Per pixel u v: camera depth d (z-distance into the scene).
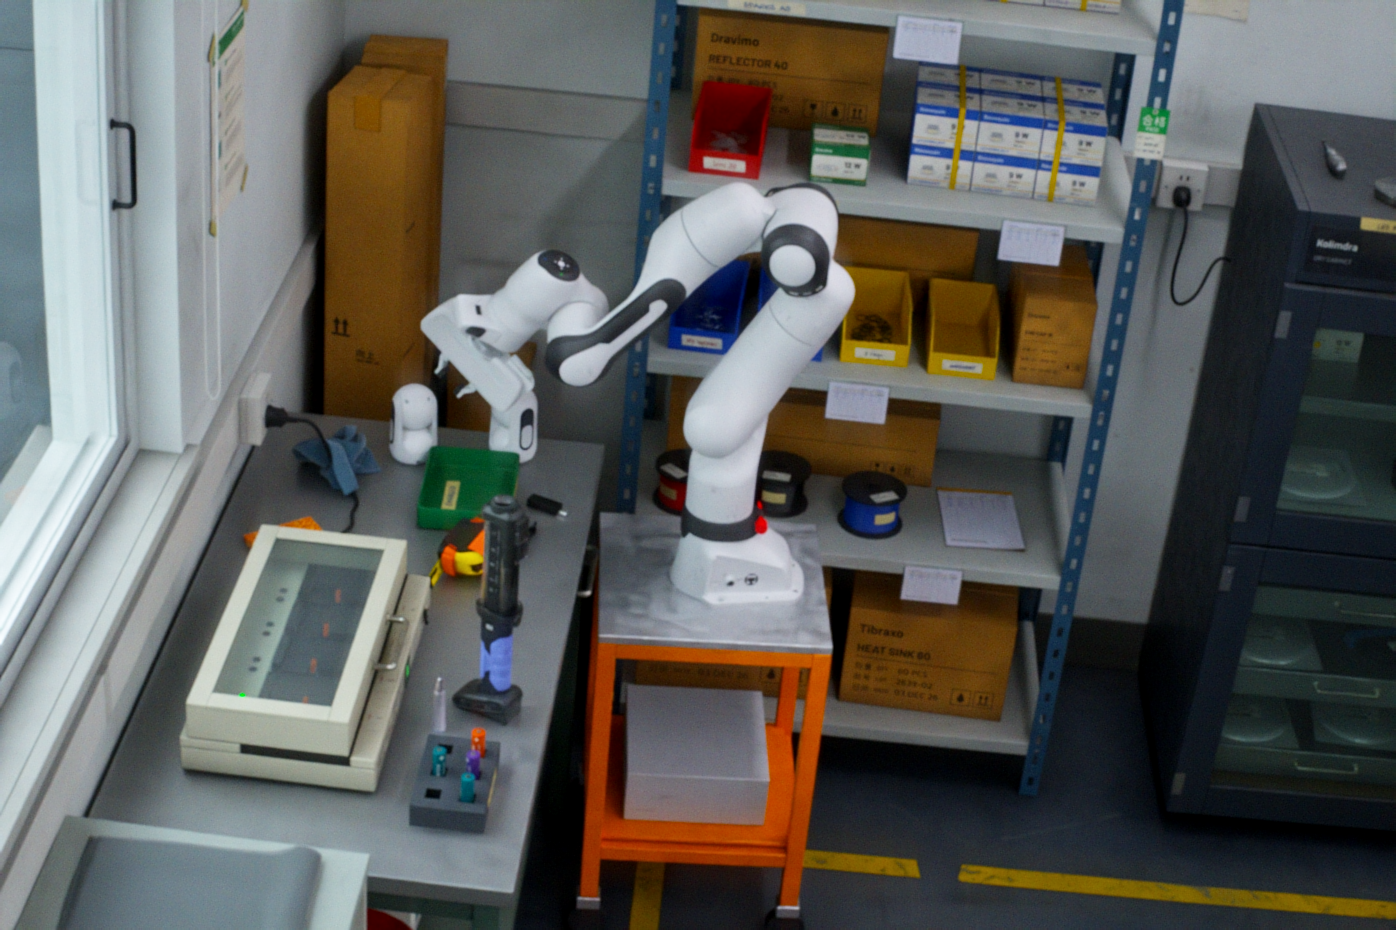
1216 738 4.349
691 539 3.864
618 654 3.789
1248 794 4.408
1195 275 4.502
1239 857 4.418
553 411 4.741
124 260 3.255
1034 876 4.324
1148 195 3.920
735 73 4.169
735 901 4.200
